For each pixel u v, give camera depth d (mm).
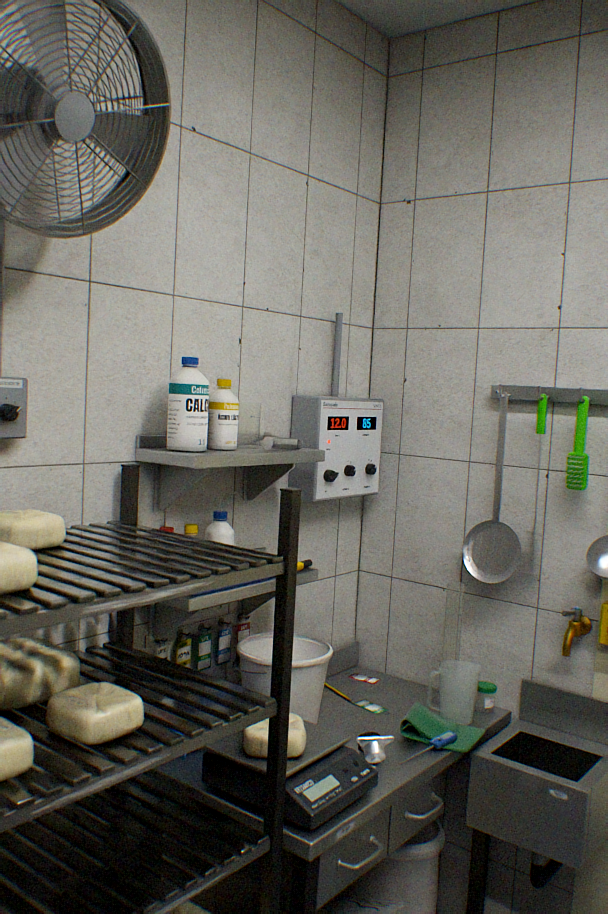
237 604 2240
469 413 2436
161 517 1988
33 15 1282
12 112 1372
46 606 1149
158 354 1933
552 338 2271
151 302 1901
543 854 1997
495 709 2365
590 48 2176
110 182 1777
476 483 2429
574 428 2241
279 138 2197
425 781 1972
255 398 2219
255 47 2093
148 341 1905
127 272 1838
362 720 2237
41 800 1166
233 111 2051
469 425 2437
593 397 2175
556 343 2264
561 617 2280
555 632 2292
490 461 2399
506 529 2374
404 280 2558
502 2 2281
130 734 1374
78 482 1786
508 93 2325
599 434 2199
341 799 1716
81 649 1834
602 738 2204
